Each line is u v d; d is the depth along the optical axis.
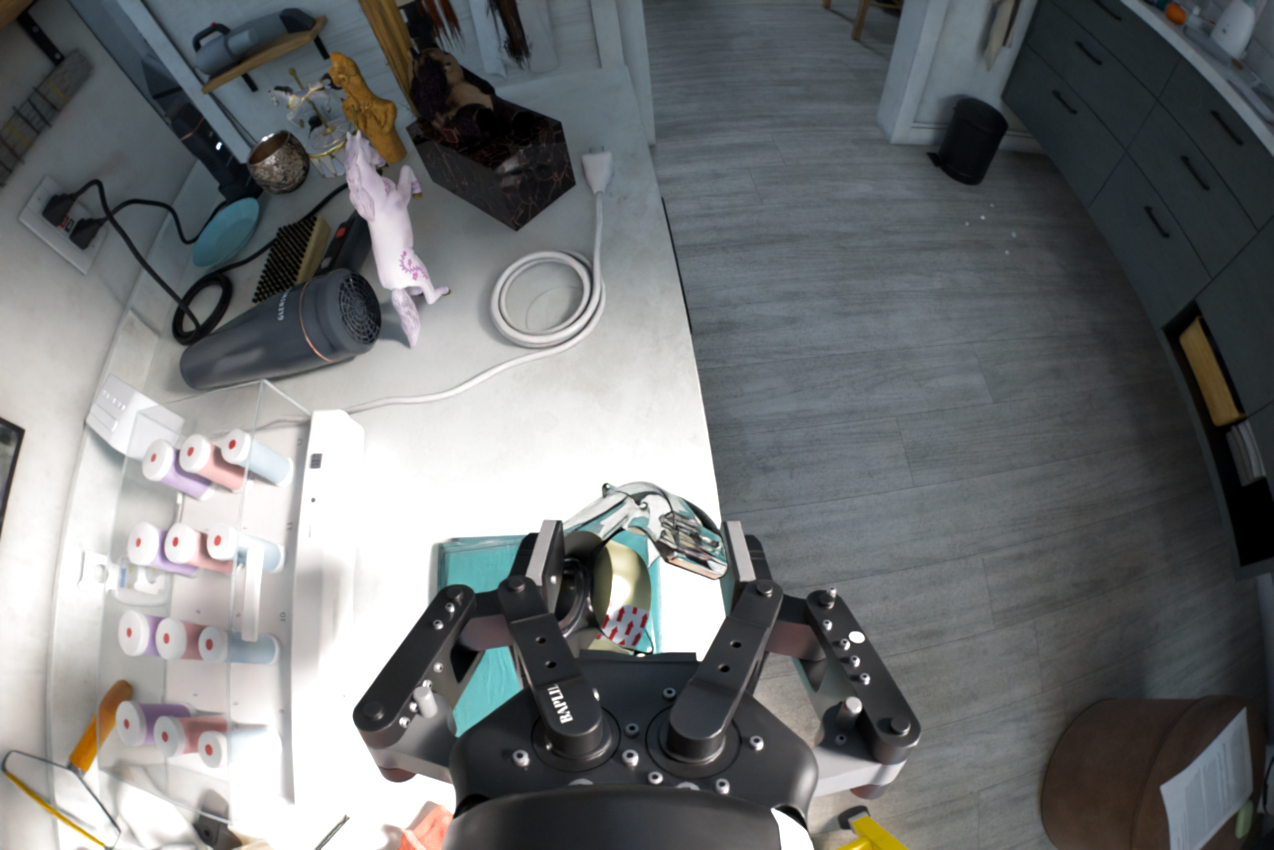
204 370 0.433
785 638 0.143
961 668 0.944
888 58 1.774
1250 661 0.639
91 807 0.310
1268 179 0.372
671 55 1.943
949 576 1.029
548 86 0.574
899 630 1.013
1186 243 0.689
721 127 1.694
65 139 0.367
